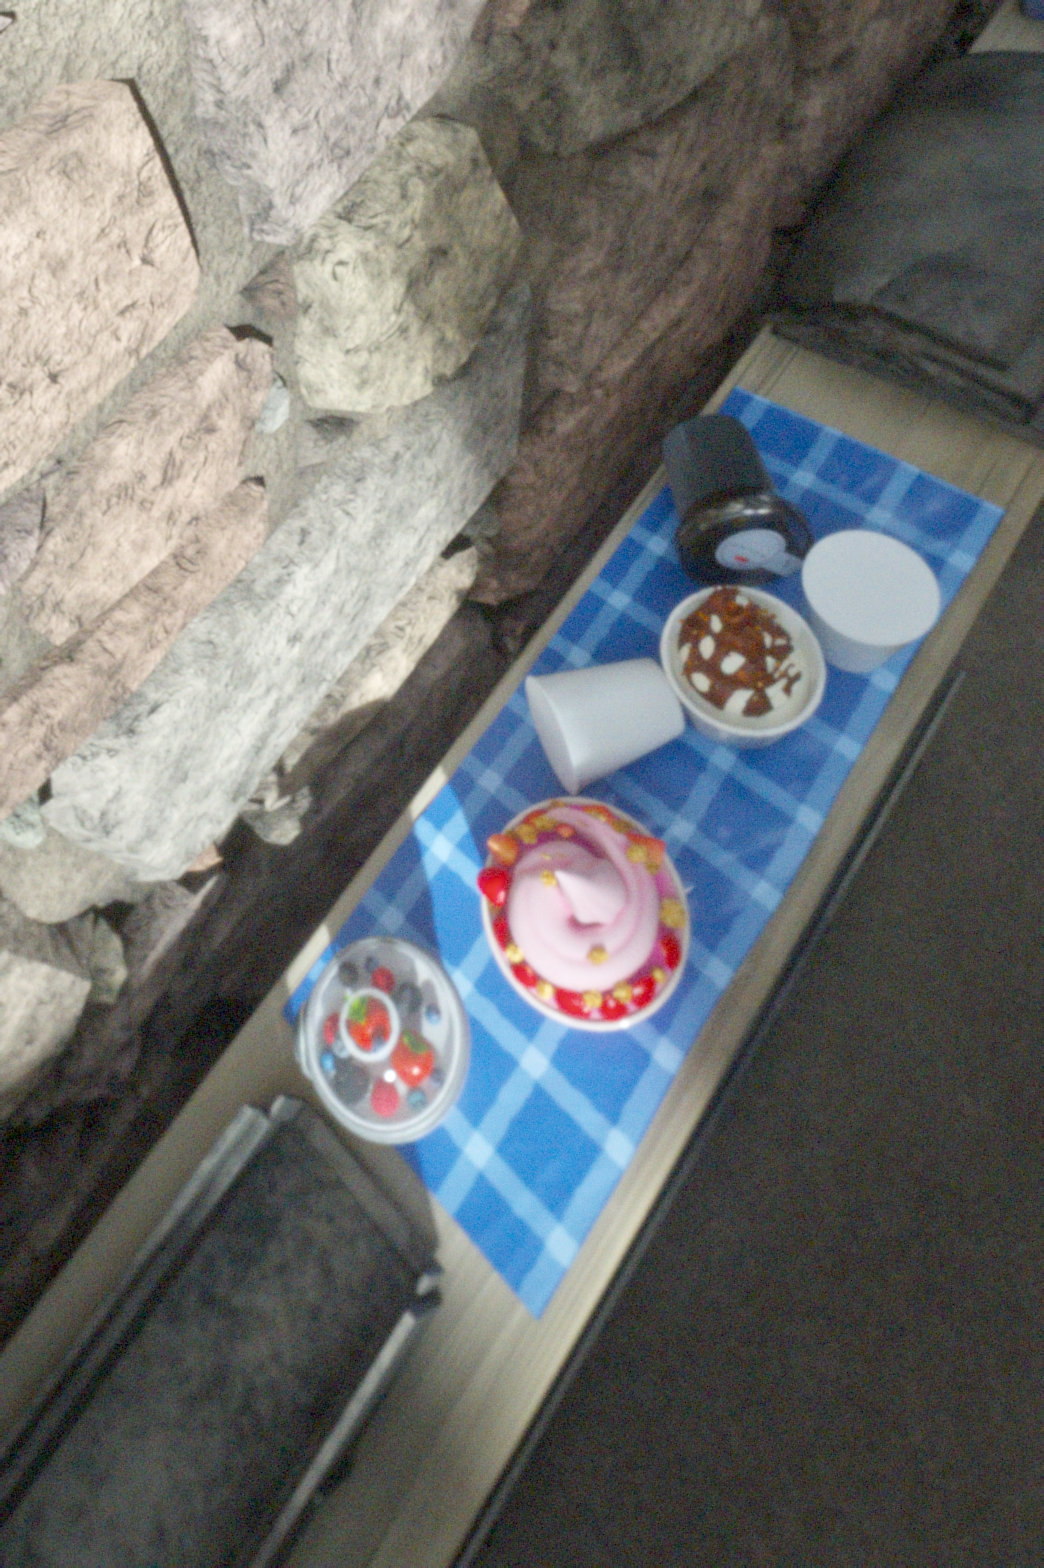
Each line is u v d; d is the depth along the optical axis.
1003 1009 0.876
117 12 0.356
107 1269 0.583
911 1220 0.811
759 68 0.804
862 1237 0.812
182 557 0.510
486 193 0.562
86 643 0.483
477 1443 0.503
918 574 0.631
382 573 0.662
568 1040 0.594
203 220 0.441
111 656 0.483
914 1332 0.773
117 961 0.624
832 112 0.982
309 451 0.568
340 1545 0.494
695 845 0.640
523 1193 0.557
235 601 0.566
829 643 0.657
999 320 0.739
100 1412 0.542
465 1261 0.546
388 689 0.756
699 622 0.646
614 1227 0.540
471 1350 0.524
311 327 0.518
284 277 0.484
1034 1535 0.701
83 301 0.374
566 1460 0.777
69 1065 0.642
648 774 0.672
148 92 0.385
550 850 0.578
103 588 0.461
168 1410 0.536
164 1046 0.736
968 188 0.797
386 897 0.666
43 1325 0.574
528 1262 0.539
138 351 0.417
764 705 0.621
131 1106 0.766
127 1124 0.761
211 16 0.381
